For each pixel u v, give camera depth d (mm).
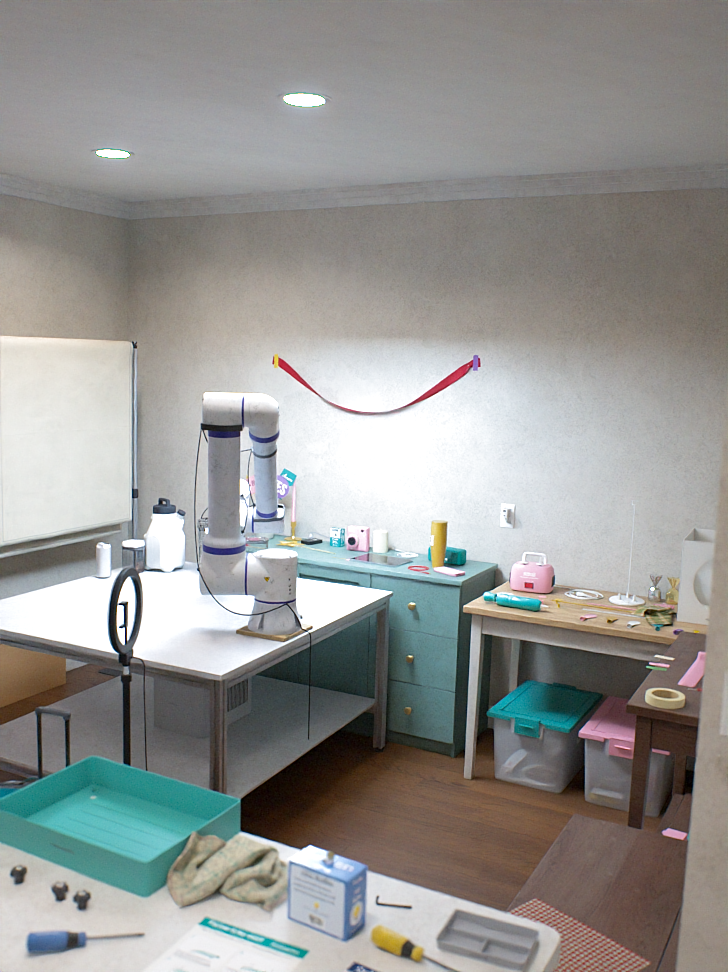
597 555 4311
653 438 4143
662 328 4078
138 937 1649
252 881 1789
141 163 4217
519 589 4222
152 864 1777
